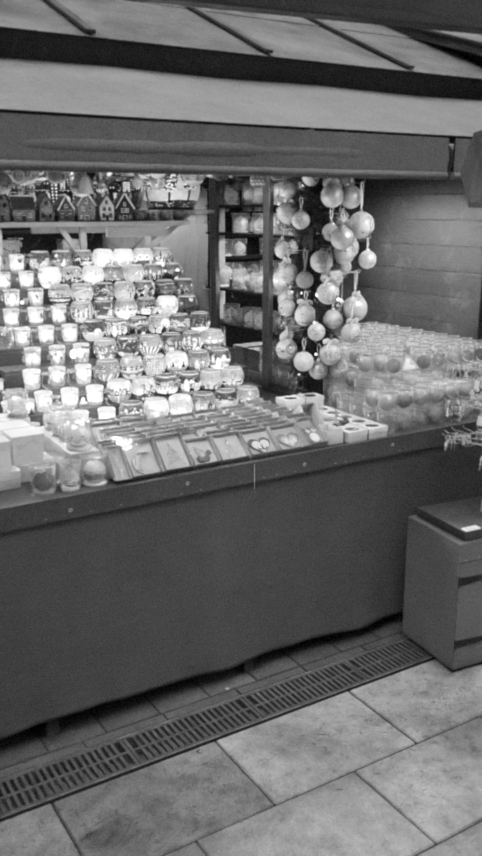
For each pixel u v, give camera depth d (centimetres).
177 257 609.6
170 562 306.6
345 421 351.3
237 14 394.3
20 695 286.4
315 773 279.7
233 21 378.7
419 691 326.8
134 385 368.3
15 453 288.8
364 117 304.3
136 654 306.9
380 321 504.1
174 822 257.7
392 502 360.2
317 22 418.9
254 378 469.1
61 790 274.1
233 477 311.3
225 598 321.6
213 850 246.4
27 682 286.8
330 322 377.7
